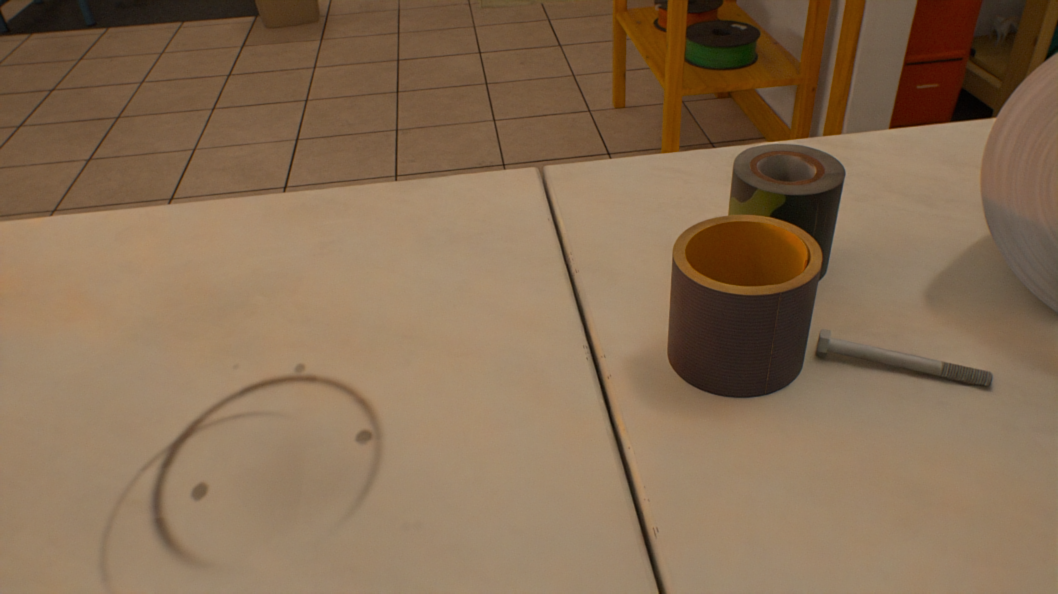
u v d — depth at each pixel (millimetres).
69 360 354
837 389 320
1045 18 2129
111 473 300
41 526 282
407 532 274
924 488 280
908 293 368
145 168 2511
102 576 265
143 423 321
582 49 3192
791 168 377
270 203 458
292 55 3268
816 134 2180
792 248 323
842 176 355
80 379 344
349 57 3225
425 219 437
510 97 2842
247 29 3551
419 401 324
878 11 1860
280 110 2830
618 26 2573
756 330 299
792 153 375
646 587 253
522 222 431
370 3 3787
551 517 276
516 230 425
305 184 2387
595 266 395
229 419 320
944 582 251
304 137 2646
